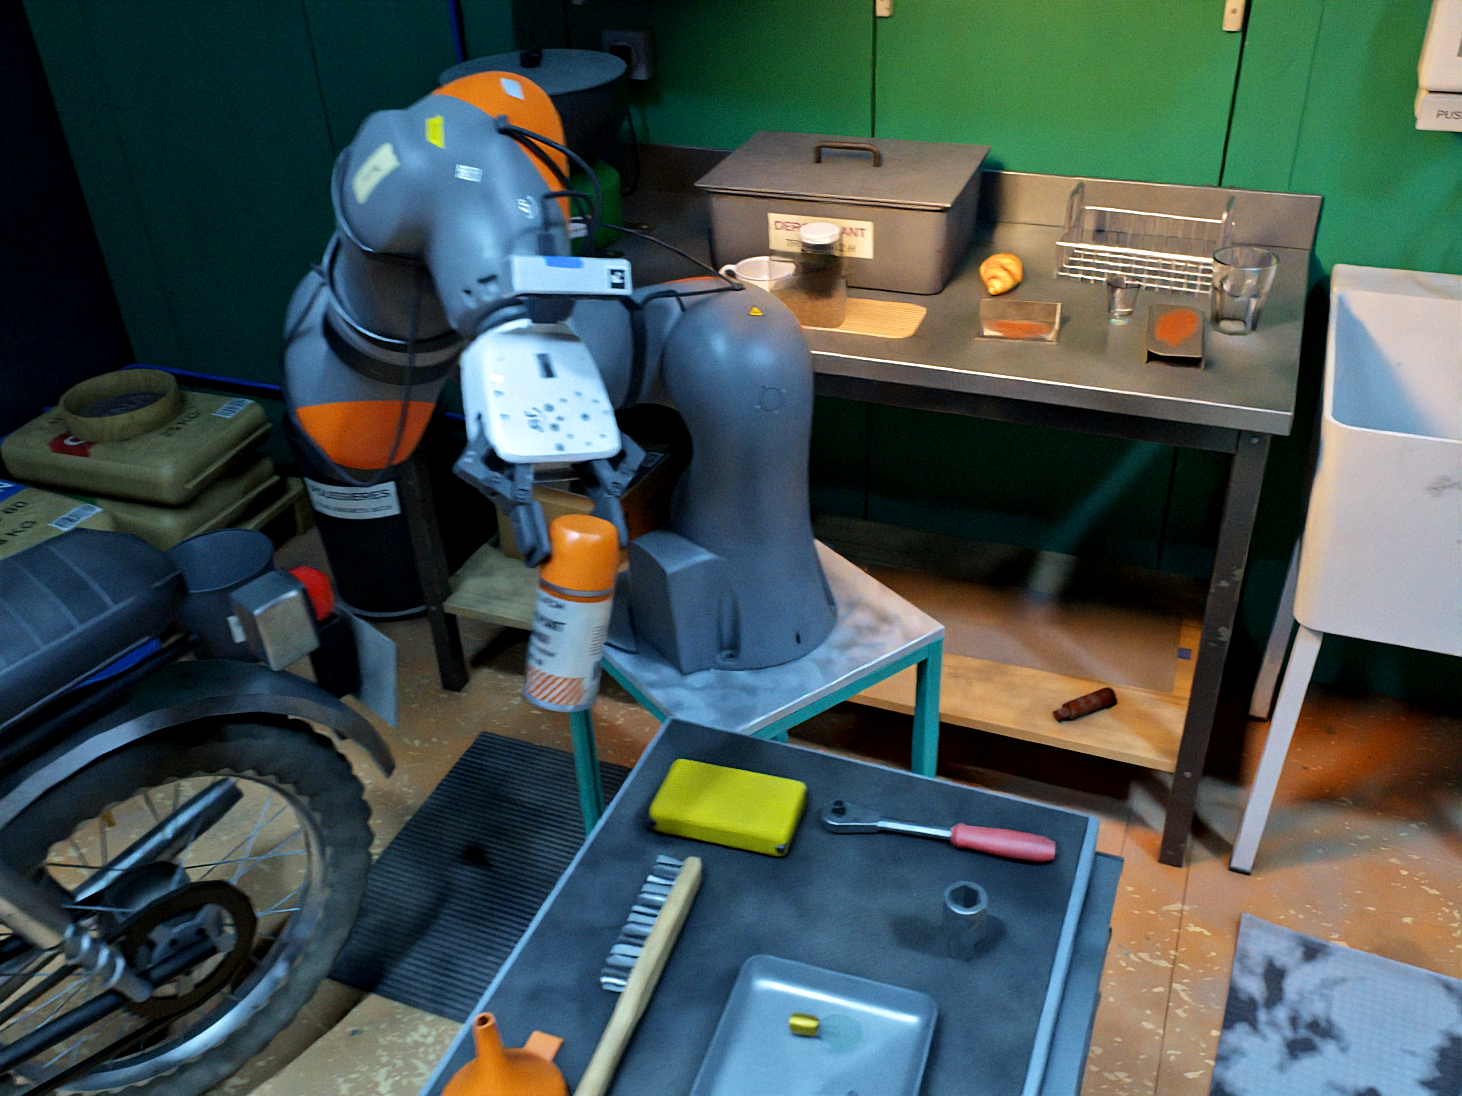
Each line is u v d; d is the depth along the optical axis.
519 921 2.188
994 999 1.006
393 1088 1.941
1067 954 1.044
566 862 2.293
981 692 2.292
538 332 0.965
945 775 2.442
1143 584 2.540
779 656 1.614
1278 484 2.432
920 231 2.032
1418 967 2.043
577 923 1.084
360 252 1.011
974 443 2.625
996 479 2.649
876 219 2.047
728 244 2.164
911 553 2.662
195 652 2.796
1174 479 2.505
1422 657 2.505
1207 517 2.520
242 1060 1.877
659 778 1.224
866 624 1.682
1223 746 2.475
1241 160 2.164
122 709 1.548
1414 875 2.196
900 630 1.669
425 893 2.248
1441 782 2.373
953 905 1.003
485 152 0.952
